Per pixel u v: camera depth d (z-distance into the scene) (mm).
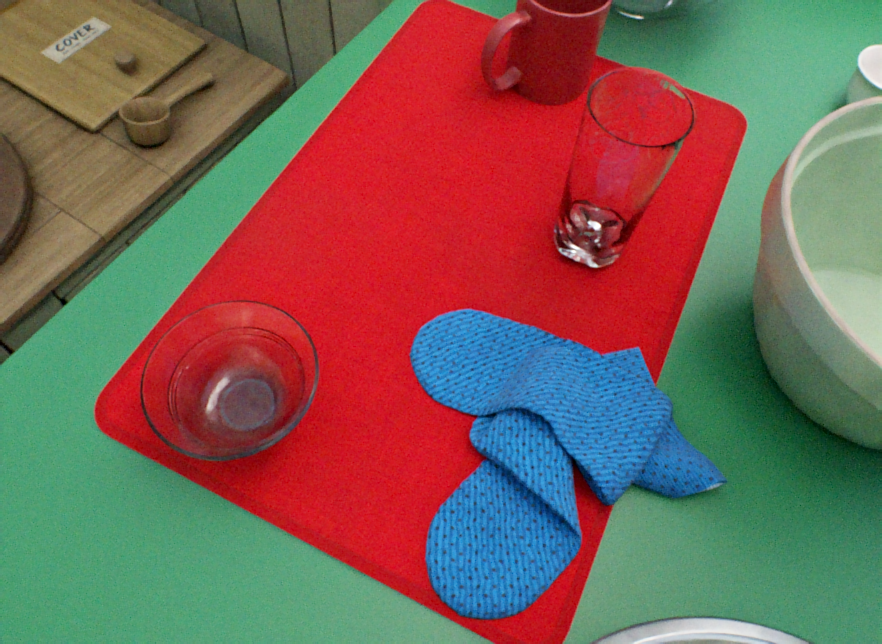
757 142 628
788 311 389
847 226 522
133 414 457
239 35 1287
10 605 398
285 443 454
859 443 456
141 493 435
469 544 424
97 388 468
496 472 447
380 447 457
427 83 634
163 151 1104
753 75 674
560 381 458
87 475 438
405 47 657
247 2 1199
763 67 681
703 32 703
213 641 396
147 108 1110
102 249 1060
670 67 672
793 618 423
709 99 648
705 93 657
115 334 489
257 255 527
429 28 673
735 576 433
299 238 538
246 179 568
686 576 431
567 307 522
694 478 437
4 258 976
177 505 433
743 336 523
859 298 538
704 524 448
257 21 1223
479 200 569
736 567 436
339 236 541
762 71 678
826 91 669
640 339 512
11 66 1152
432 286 523
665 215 574
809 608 426
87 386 468
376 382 481
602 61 666
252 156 580
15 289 961
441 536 426
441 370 482
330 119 604
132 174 1076
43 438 448
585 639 409
